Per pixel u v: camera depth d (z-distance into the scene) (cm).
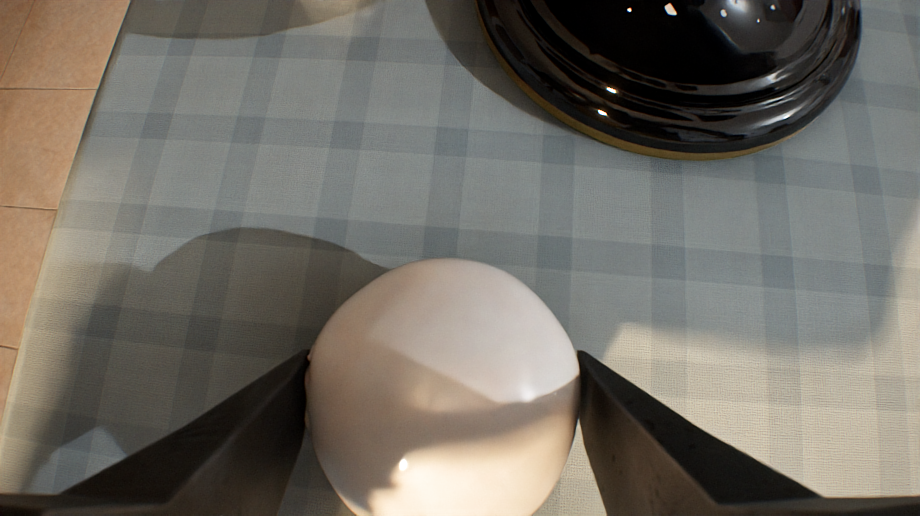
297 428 11.2
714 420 13.5
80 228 15.8
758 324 14.1
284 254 15.2
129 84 17.2
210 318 14.8
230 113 16.6
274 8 17.8
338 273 15.0
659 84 14.7
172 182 16.0
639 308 14.4
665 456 8.2
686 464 7.8
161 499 6.8
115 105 17.0
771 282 14.5
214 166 16.1
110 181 16.2
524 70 15.6
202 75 17.1
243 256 15.3
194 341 14.6
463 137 16.1
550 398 10.2
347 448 10.2
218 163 16.2
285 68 17.0
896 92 16.0
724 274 14.6
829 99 14.9
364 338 10.4
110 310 15.0
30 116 118.7
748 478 7.4
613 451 10.0
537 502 10.5
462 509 9.9
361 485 10.2
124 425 14.0
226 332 14.7
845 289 14.3
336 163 16.0
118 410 14.2
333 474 10.7
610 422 10.1
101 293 15.1
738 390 13.7
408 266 11.4
